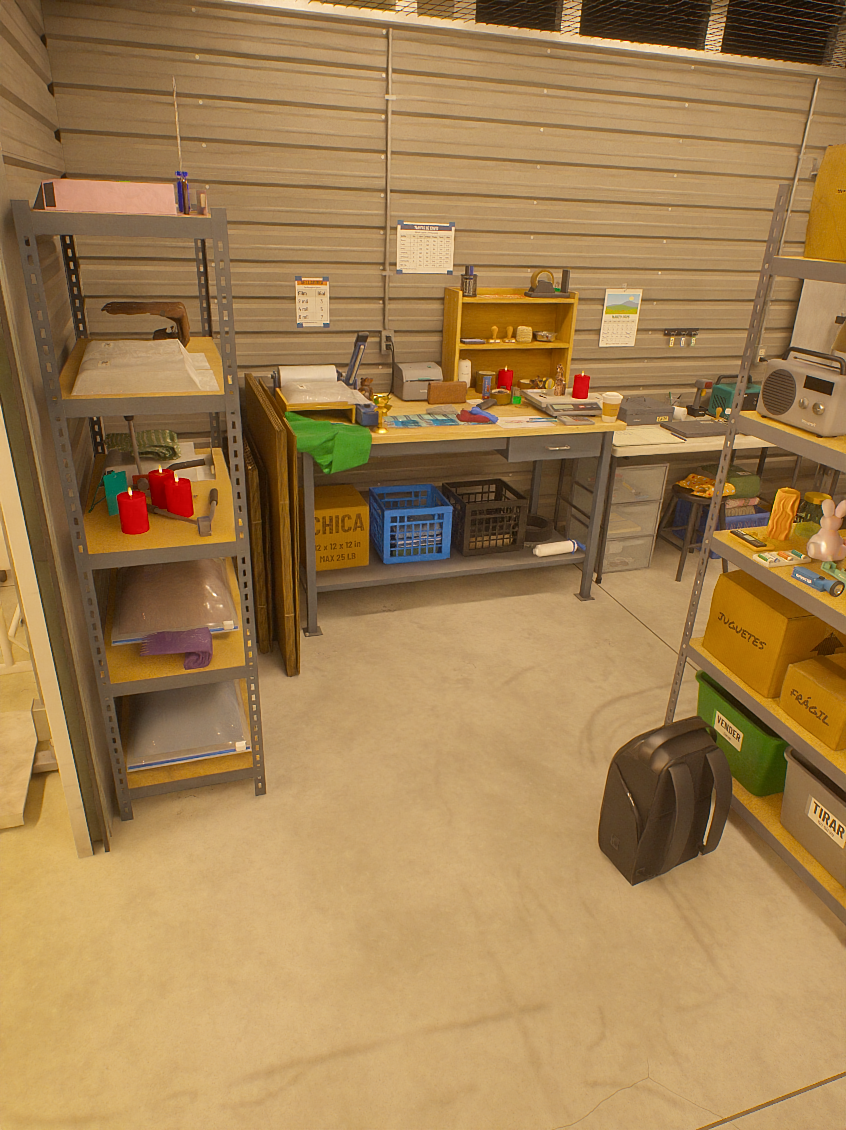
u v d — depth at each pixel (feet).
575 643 11.151
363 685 9.959
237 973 6.180
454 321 11.651
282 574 9.397
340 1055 5.618
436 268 11.812
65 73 9.386
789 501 7.453
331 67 10.303
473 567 11.844
